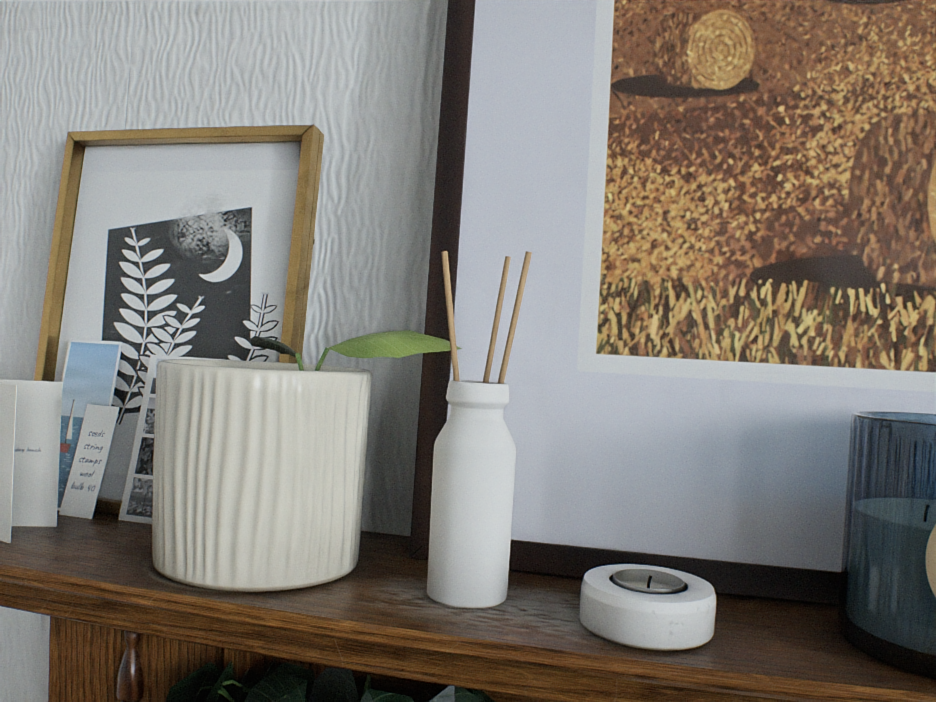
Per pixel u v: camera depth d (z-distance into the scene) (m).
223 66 0.633
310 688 0.566
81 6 0.666
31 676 0.668
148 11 0.650
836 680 0.353
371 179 0.602
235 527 0.433
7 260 0.679
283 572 0.441
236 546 0.432
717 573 0.481
